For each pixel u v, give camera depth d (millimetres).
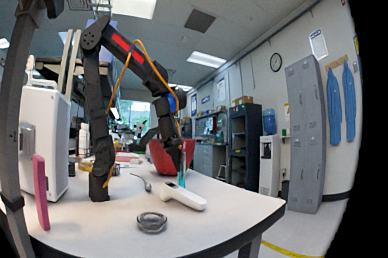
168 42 3442
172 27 2943
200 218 295
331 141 1120
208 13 2501
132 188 490
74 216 228
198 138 4697
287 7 1897
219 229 241
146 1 2304
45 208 151
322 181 1089
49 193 233
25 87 239
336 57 1045
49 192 235
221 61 4143
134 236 220
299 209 1283
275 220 246
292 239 866
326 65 1282
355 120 585
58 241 136
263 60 2798
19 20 111
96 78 380
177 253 183
